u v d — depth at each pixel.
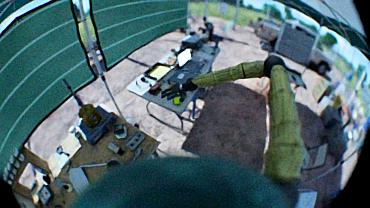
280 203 0.052
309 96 2.149
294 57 1.688
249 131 1.675
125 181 0.095
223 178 0.098
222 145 1.549
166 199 0.092
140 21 1.309
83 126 0.808
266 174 0.191
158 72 1.632
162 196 0.091
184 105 1.204
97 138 0.797
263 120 1.805
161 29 1.754
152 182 0.096
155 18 1.516
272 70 0.372
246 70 0.500
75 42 0.747
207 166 0.116
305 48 1.417
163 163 0.122
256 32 4.800
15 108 0.301
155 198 0.088
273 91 0.332
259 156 1.323
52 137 1.393
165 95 0.821
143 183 0.095
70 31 0.659
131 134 0.889
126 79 2.745
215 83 0.631
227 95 2.324
